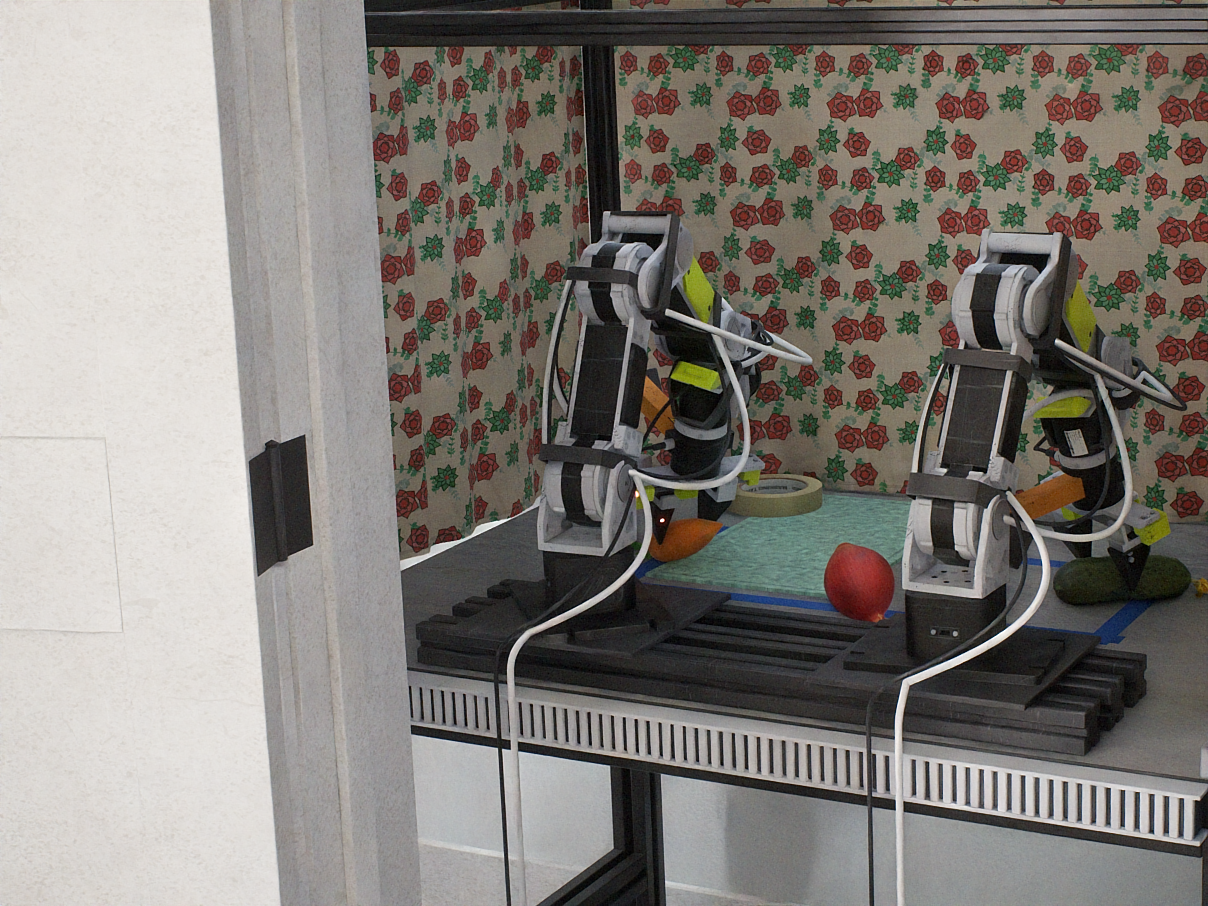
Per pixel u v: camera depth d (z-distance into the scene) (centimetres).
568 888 312.0
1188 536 276.8
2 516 186.7
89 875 193.3
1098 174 278.8
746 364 261.9
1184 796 203.0
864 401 300.3
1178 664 234.0
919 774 214.9
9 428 185.8
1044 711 212.3
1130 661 223.0
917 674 214.1
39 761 192.0
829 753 218.9
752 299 304.5
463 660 241.7
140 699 187.5
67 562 186.3
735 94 299.2
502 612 244.3
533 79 297.7
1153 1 271.4
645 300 241.2
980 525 220.5
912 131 289.7
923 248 292.3
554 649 236.1
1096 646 240.4
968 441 223.2
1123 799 206.2
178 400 181.0
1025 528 221.6
